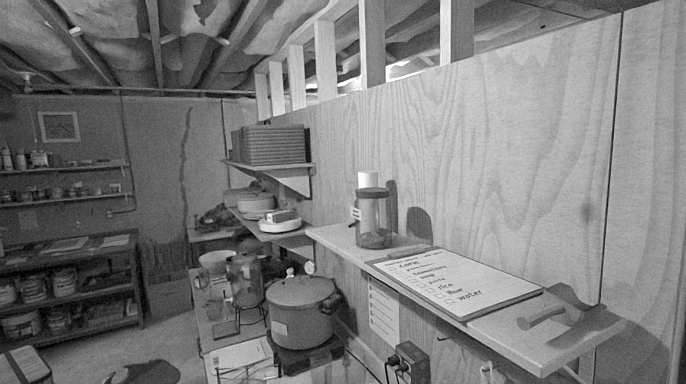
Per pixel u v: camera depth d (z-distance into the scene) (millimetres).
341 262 1525
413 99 968
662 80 485
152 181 3785
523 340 486
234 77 3289
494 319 544
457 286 657
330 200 1557
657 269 514
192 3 1451
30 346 2091
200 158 3993
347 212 1417
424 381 1034
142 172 3728
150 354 2986
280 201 2288
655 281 518
